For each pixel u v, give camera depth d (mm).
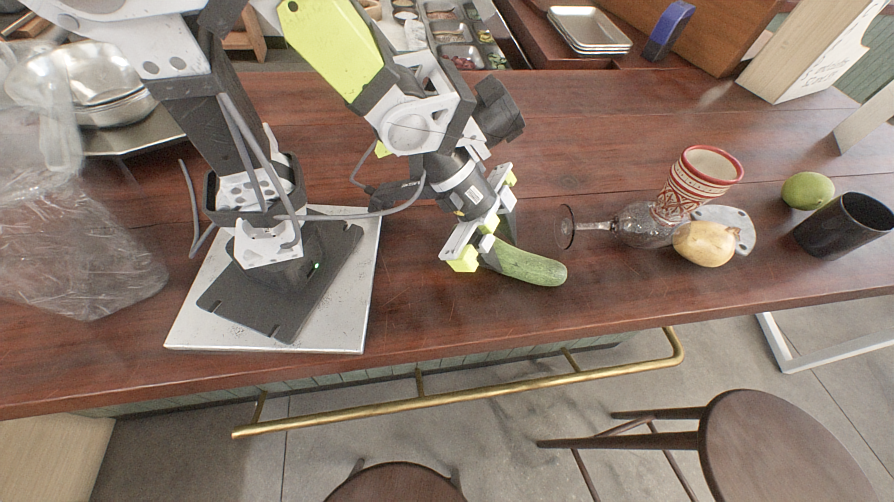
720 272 510
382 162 591
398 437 1272
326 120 645
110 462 1162
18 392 349
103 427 1178
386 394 1355
